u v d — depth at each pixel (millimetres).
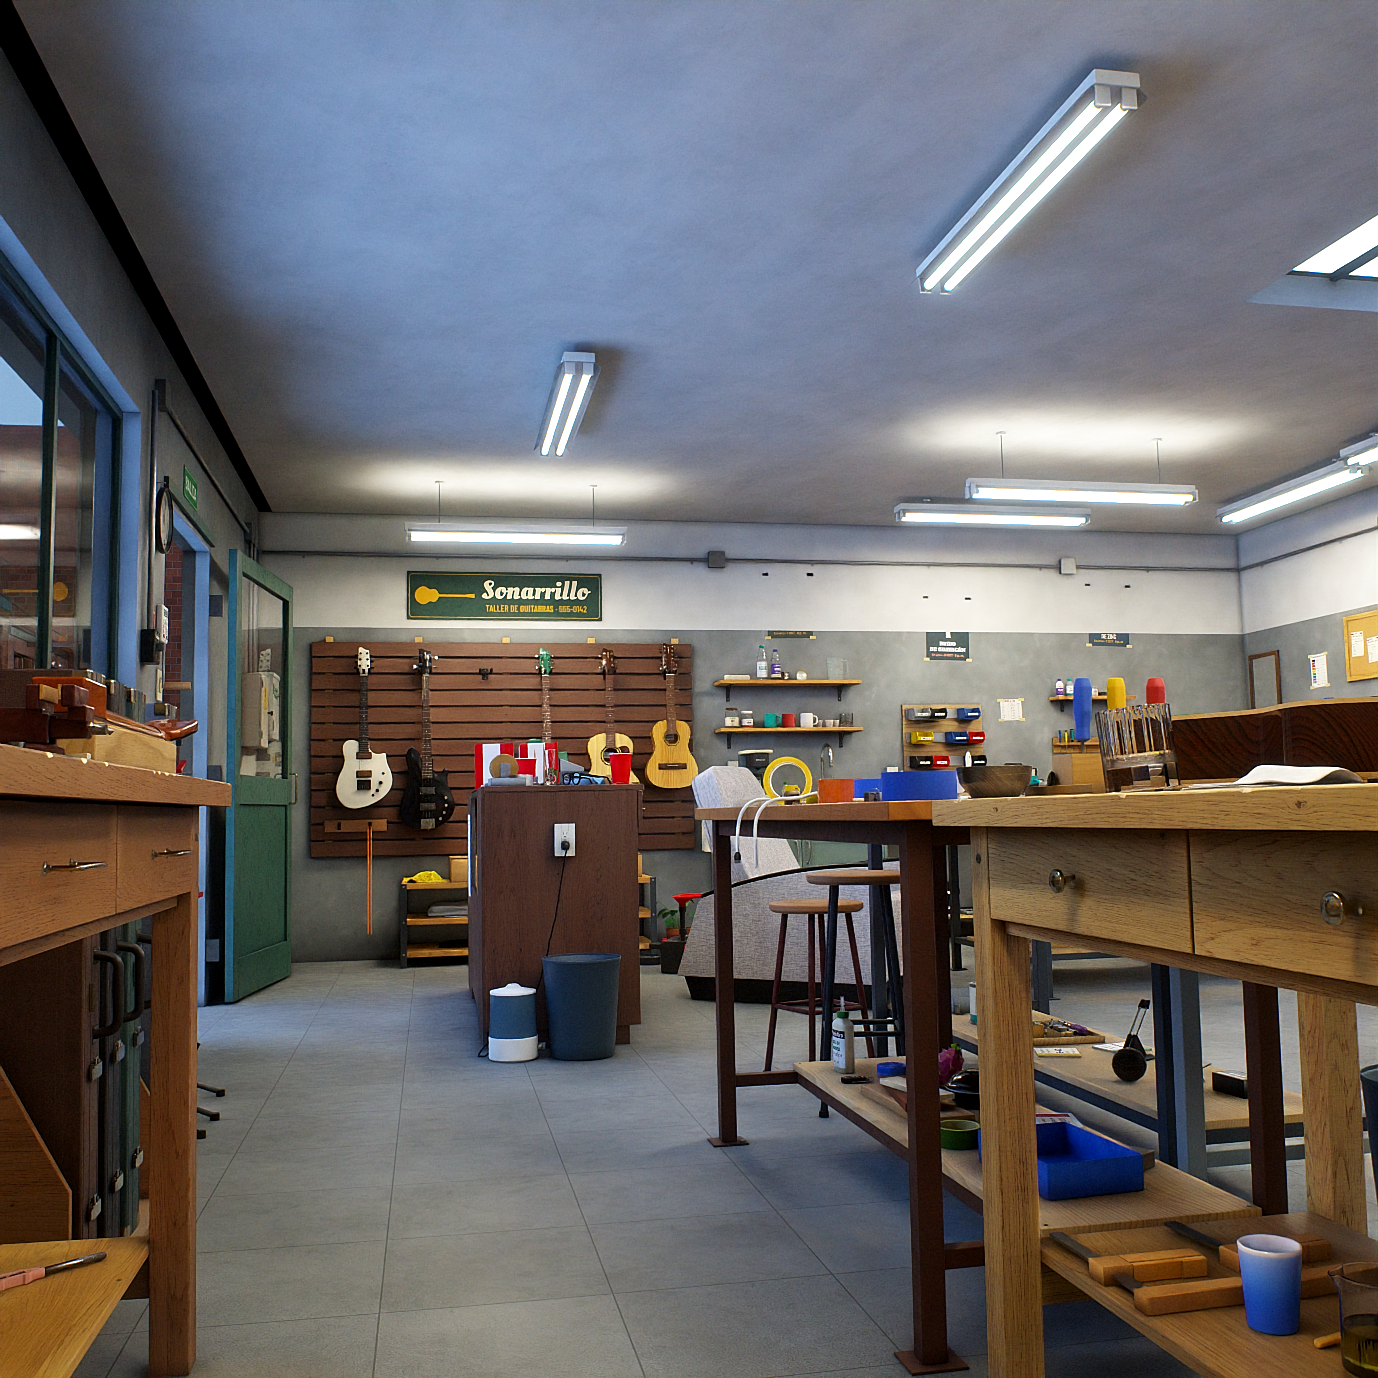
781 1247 2523
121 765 1383
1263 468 7353
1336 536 8164
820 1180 2979
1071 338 5254
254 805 6473
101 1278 1828
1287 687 8648
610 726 8050
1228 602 9129
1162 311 4977
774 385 5777
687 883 8231
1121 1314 1611
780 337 5191
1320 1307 1583
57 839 1299
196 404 5801
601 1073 4272
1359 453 6766
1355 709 1539
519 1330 2135
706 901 5913
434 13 3036
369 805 7880
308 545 7981
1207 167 3843
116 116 3444
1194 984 2522
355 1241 2602
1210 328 5162
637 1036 4974
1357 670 7967
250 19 3039
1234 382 5834
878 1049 4393
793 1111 3675
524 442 6584
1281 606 8706
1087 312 4977
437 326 4999
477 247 4310
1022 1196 1829
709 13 3060
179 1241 1986
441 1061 4531
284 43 3139
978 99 3456
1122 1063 3070
